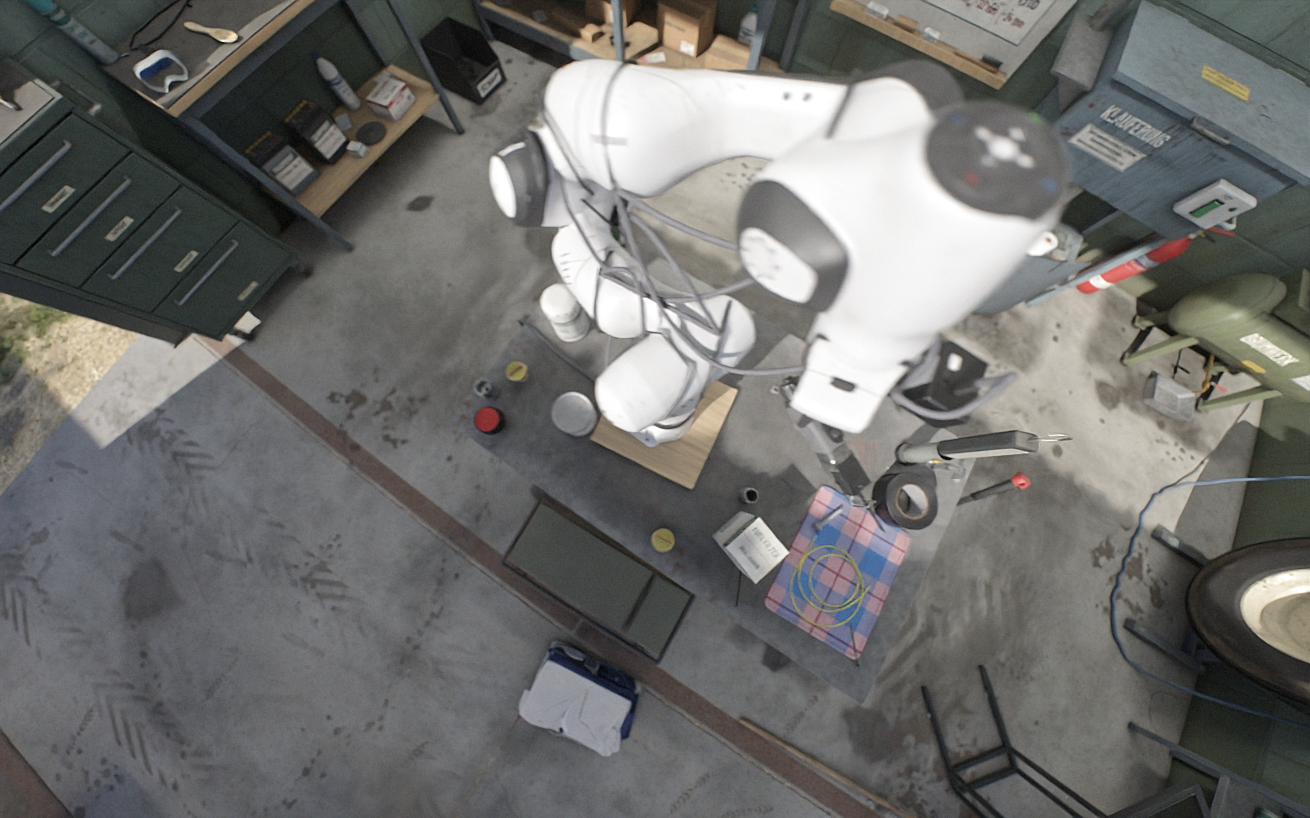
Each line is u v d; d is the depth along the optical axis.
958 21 1.362
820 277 0.199
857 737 1.376
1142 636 1.430
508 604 1.473
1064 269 1.400
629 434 0.761
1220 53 1.011
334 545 1.511
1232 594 1.243
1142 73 0.978
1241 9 0.972
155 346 1.699
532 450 0.769
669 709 1.396
